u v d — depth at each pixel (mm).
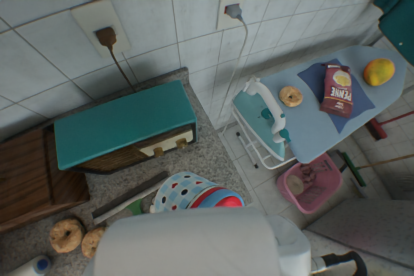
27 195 288
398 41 568
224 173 479
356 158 1493
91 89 411
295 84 618
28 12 207
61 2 220
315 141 542
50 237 353
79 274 356
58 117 421
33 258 354
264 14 455
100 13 259
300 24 578
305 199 1215
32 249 361
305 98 600
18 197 284
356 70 689
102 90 435
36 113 378
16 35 222
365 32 954
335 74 571
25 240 366
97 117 308
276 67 845
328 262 110
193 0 327
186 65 516
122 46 341
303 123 561
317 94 612
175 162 478
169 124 316
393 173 1305
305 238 117
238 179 477
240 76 756
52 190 309
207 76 631
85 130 297
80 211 408
